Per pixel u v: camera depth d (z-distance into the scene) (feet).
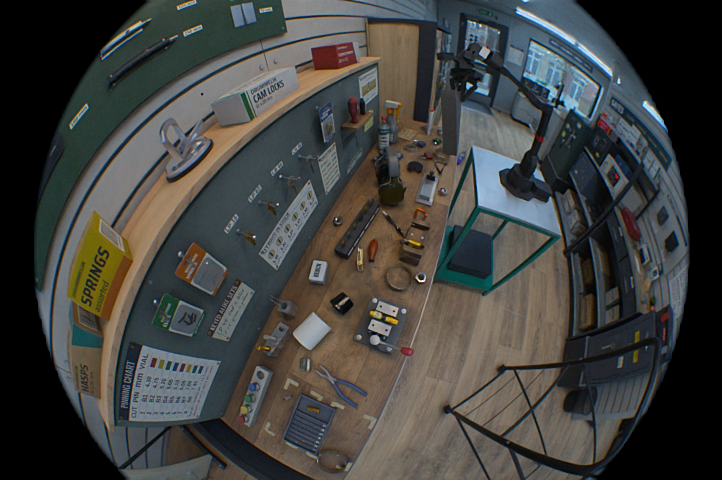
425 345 4.099
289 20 1.067
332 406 1.412
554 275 4.480
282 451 1.157
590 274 3.545
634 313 1.125
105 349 0.317
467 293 4.587
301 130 1.412
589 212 3.594
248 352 1.614
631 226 1.662
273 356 1.591
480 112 9.751
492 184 2.473
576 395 2.404
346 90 1.712
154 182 0.872
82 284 0.236
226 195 1.012
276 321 1.822
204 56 0.671
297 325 1.798
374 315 1.546
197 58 0.633
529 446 2.150
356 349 1.669
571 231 4.686
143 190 0.800
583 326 3.007
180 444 0.867
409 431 3.137
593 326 2.704
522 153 7.521
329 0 1.186
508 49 5.939
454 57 1.233
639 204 1.477
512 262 4.858
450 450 2.725
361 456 2.877
